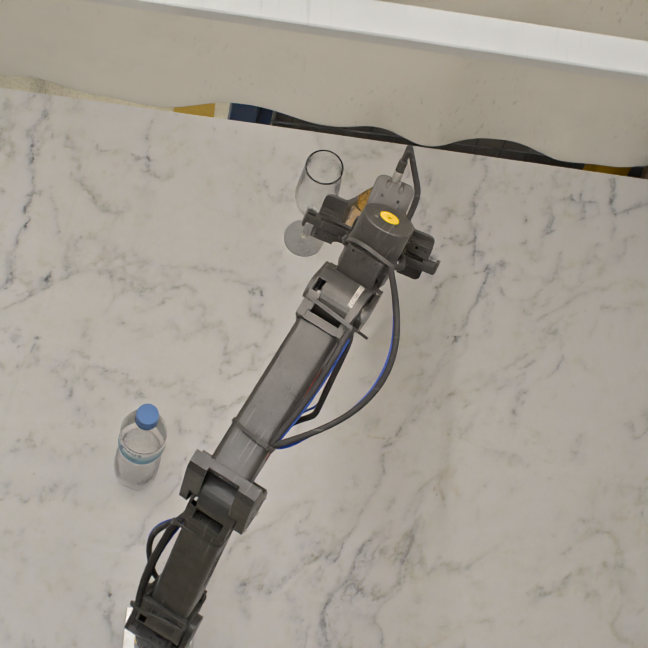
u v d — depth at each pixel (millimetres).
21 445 2411
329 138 2663
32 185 2565
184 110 3527
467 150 3429
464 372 2542
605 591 2442
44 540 2363
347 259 2029
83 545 2368
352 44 2467
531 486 2488
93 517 2385
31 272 2512
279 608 2371
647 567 2464
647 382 2576
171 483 2418
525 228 2648
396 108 2624
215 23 2458
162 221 2571
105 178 2586
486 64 2489
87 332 2488
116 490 2404
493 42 1576
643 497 2504
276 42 2504
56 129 2606
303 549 2407
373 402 2505
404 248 2157
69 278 2516
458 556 2433
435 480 2472
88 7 2436
